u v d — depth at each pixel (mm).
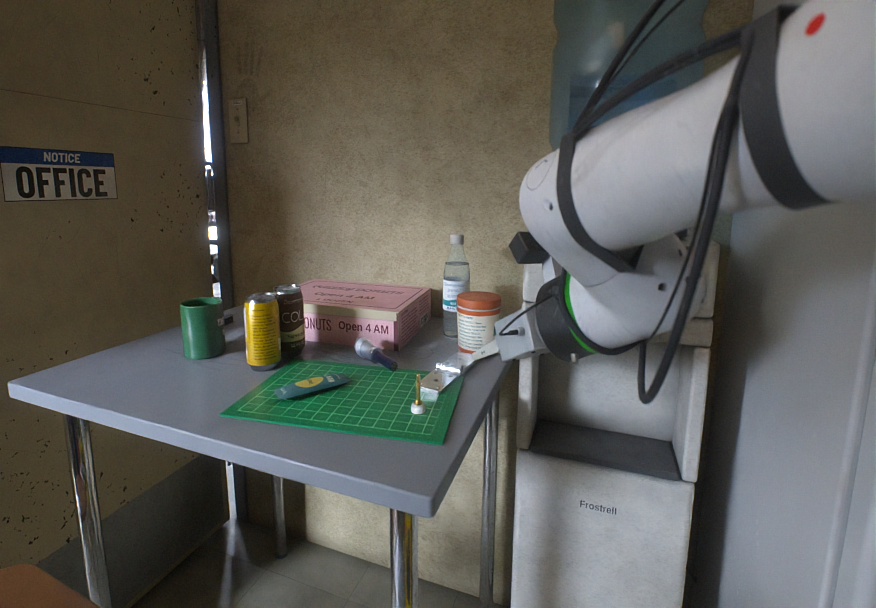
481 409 736
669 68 324
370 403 740
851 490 480
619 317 508
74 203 1086
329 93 1286
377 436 646
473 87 1142
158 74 1275
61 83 1044
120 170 1188
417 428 665
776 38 259
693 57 308
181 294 1390
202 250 1457
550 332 591
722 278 1007
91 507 880
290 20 1298
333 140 1302
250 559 1470
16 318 986
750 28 275
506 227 1162
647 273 464
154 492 1334
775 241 703
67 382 810
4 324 965
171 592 1343
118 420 705
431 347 1014
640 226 378
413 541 613
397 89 1213
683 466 752
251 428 666
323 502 1504
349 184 1304
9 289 971
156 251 1301
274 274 1443
